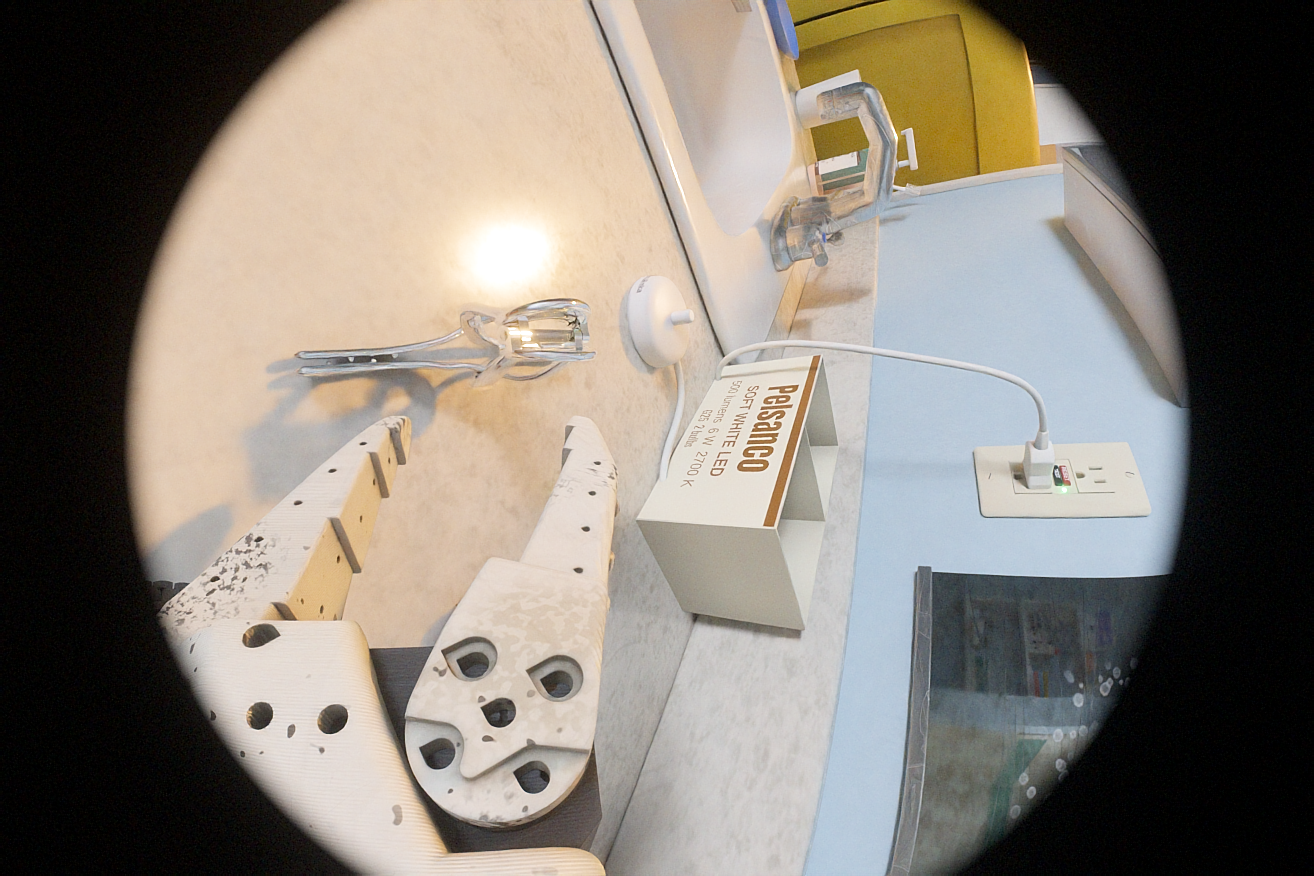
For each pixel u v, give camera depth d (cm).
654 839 22.0
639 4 53.2
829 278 64.4
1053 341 40.8
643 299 25.8
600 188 24.4
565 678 5.3
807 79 91.4
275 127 11.0
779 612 26.1
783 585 24.4
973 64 76.3
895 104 88.5
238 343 10.6
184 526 9.3
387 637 13.7
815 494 30.9
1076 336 40.0
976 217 67.0
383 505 13.9
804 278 66.7
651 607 27.1
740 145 64.8
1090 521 27.2
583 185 23.2
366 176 13.6
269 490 11.2
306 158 11.9
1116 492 27.1
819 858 20.1
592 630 5.6
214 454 10.0
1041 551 27.3
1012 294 48.8
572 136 22.5
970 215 68.3
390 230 14.3
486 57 17.7
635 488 26.2
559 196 21.6
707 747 24.9
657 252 29.5
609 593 23.7
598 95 24.5
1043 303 45.5
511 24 18.8
